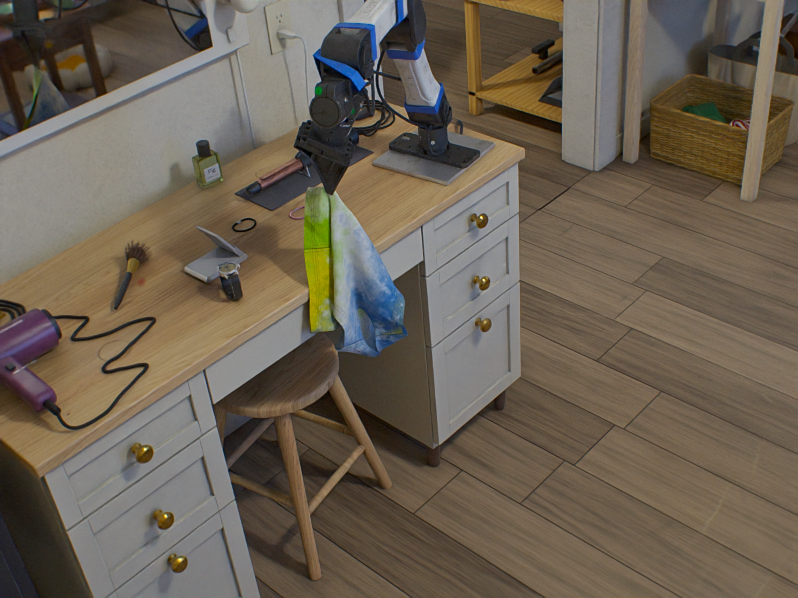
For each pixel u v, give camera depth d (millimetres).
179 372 1704
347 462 2341
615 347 2846
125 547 1781
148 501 1783
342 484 2512
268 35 2312
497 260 2345
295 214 2081
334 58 1680
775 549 2247
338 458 2585
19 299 1915
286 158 2277
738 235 3238
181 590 1935
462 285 2275
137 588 1830
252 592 2092
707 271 3097
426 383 2338
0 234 1993
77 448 1596
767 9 3014
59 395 1680
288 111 2445
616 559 2262
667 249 3207
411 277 2180
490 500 2432
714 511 2348
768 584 2174
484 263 2309
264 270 1927
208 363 1744
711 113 3620
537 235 3329
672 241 3240
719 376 2716
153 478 1760
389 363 2405
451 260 2197
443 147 2194
